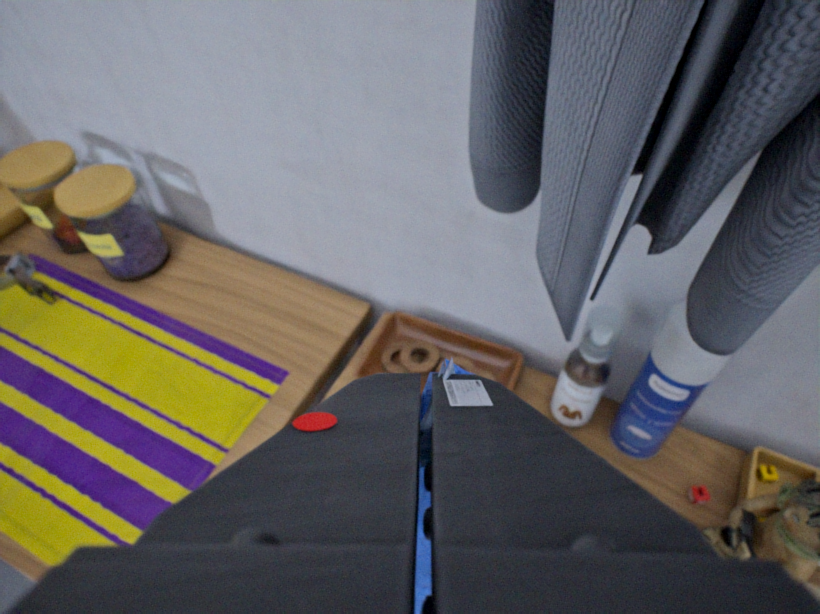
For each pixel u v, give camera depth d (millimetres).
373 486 77
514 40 279
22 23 637
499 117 318
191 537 66
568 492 76
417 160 503
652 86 189
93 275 743
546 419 101
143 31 550
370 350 624
